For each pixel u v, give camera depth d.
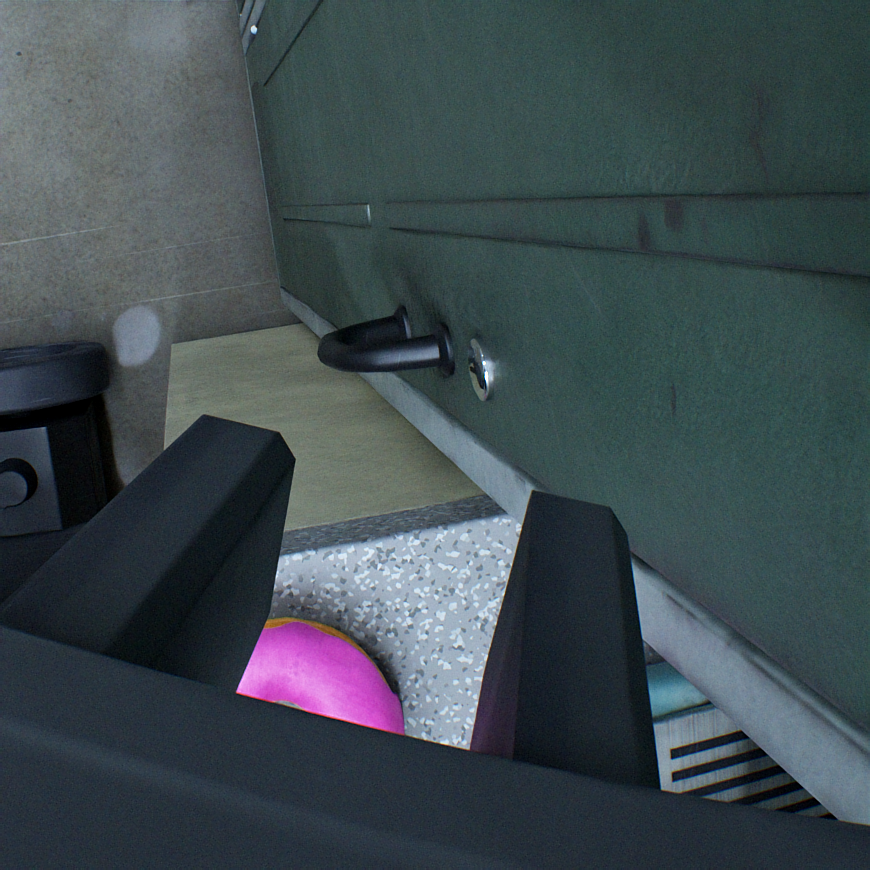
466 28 0.366
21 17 1.369
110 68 1.384
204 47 1.393
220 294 1.416
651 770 0.064
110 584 0.073
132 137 1.392
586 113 0.273
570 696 0.069
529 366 0.359
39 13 1.371
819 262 0.173
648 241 0.243
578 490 0.326
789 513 0.199
